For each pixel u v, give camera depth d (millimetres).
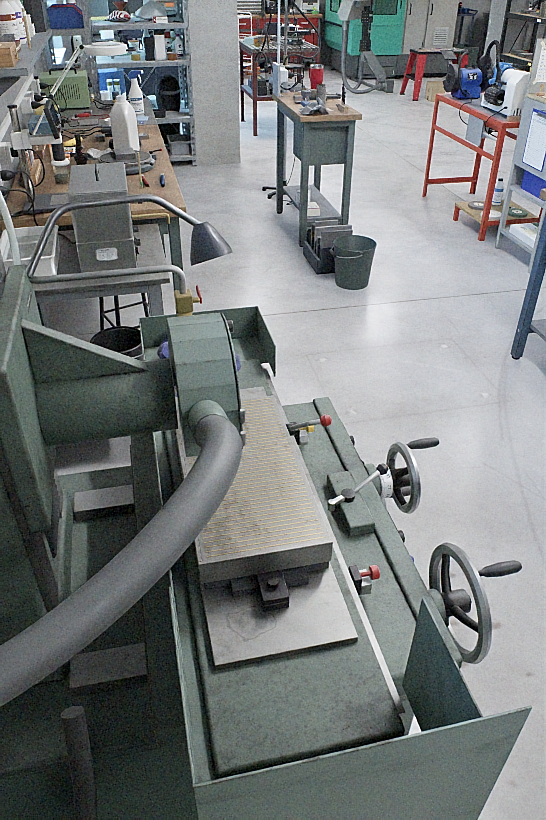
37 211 2481
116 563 620
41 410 915
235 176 5773
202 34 5418
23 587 945
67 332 3449
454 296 3828
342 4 8538
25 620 988
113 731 977
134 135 3103
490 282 3989
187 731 537
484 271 4123
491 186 4317
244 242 4493
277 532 997
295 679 879
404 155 6400
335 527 1201
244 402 1278
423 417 2846
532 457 2627
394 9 9895
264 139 6888
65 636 581
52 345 898
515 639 1934
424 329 3494
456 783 618
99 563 1246
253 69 6612
